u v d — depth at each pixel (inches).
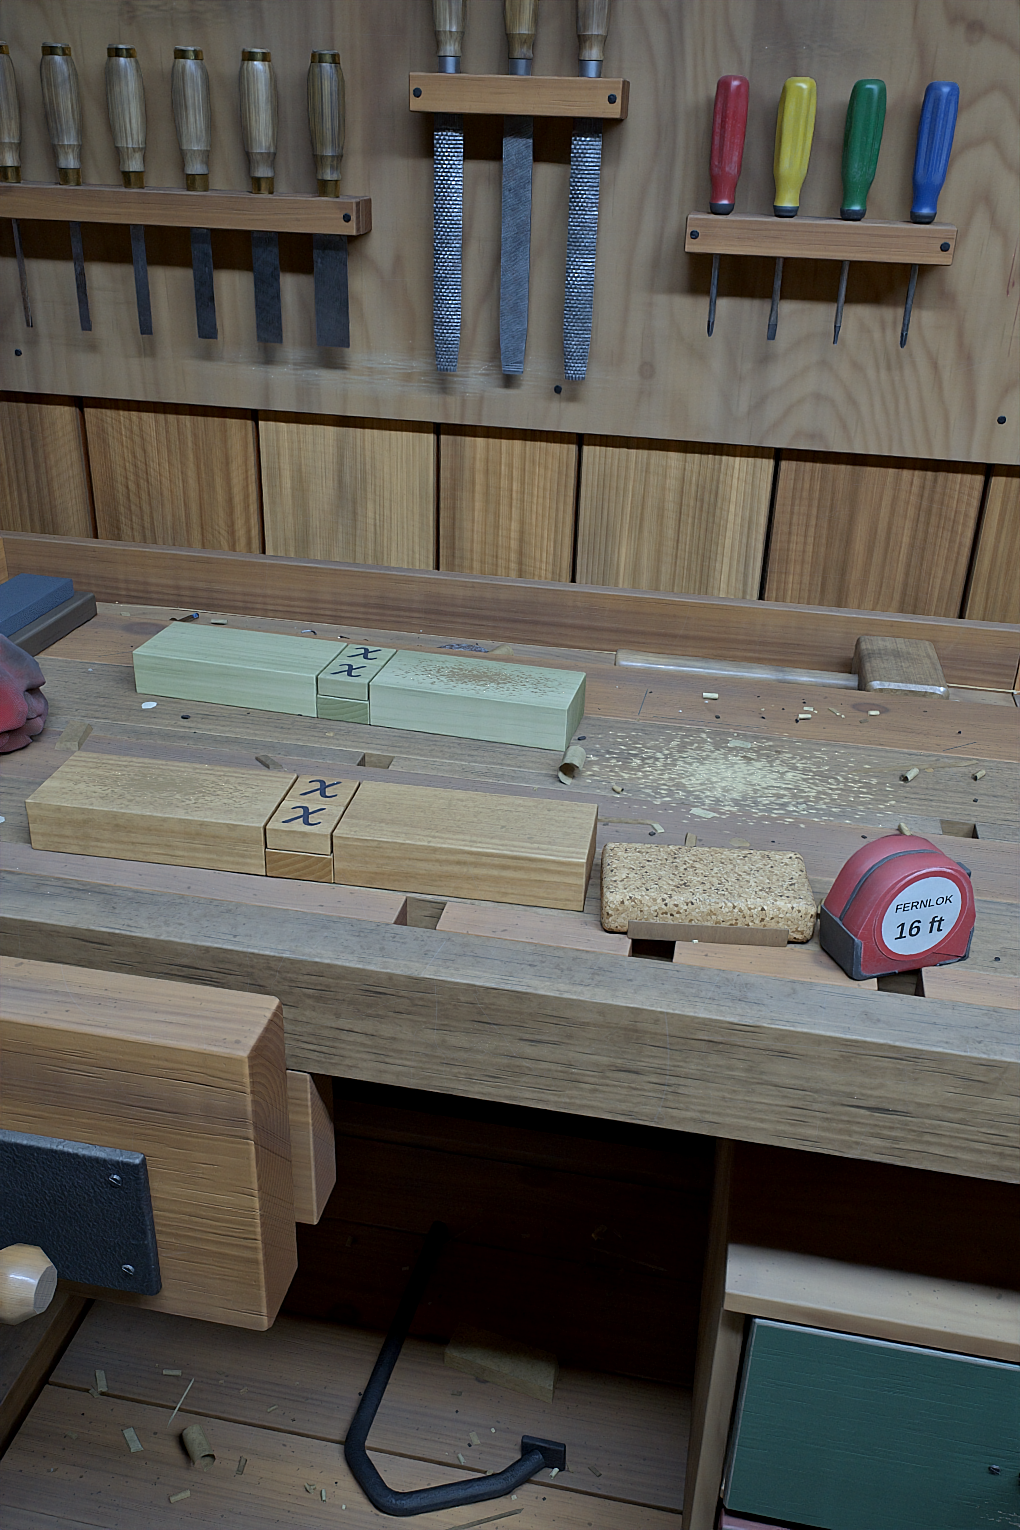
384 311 48.61
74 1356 50.00
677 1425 48.13
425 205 46.71
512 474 51.07
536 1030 27.89
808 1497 35.15
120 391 51.98
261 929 29.20
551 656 50.46
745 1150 36.89
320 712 39.00
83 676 41.39
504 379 48.84
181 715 39.03
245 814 31.01
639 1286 53.74
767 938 29.09
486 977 27.85
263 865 31.04
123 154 46.47
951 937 28.38
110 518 55.27
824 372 46.53
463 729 38.05
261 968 28.62
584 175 44.18
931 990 27.90
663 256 45.91
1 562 54.03
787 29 42.23
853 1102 27.10
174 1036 25.88
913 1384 32.62
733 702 41.06
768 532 51.02
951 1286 32.82
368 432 51.47
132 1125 26.91
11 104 46.66
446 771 36.29
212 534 54.68
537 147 45.18
